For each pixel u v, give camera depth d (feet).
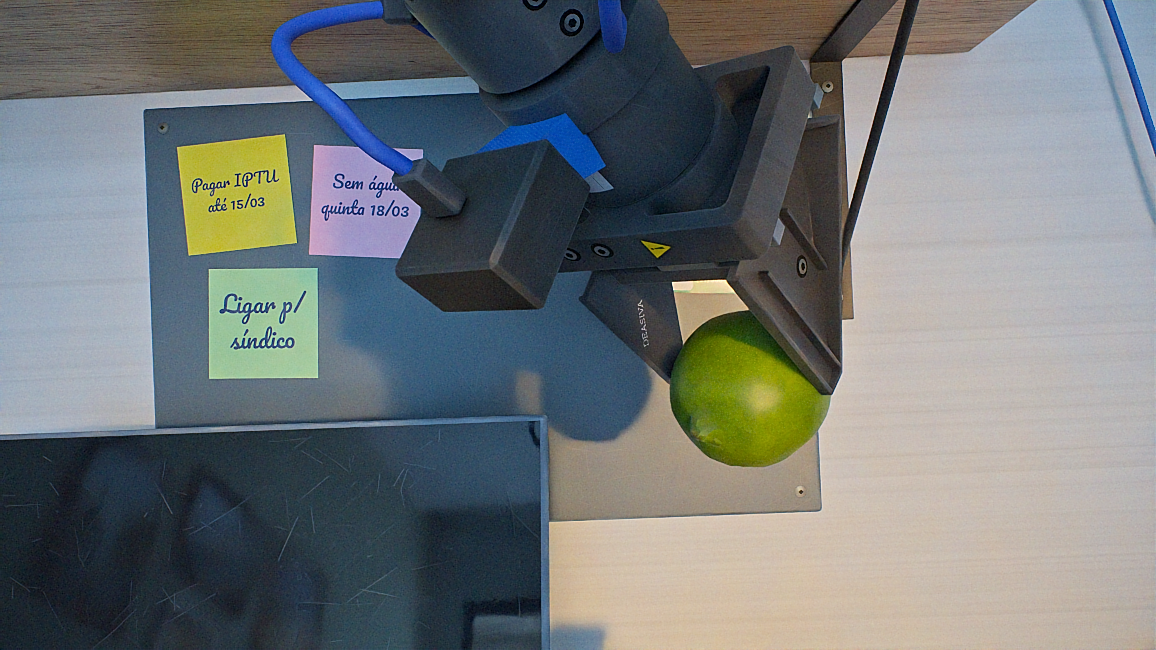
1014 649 1.943
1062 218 1.950
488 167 0.786
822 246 1.036
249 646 1.432
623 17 0.772
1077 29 1.954
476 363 1.939
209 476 1.531
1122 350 1.945
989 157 1.955
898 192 1.959
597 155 0.858
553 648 1.965
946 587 1.948
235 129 1.955
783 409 1.038
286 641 1.430
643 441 1.929
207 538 1.496
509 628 1.407
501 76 0.806
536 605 1.415
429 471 1.501
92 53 1.715
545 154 0.753
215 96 1.993
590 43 0.813
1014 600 1.945
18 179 2.001
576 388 1.934
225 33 1.638
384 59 1.828
